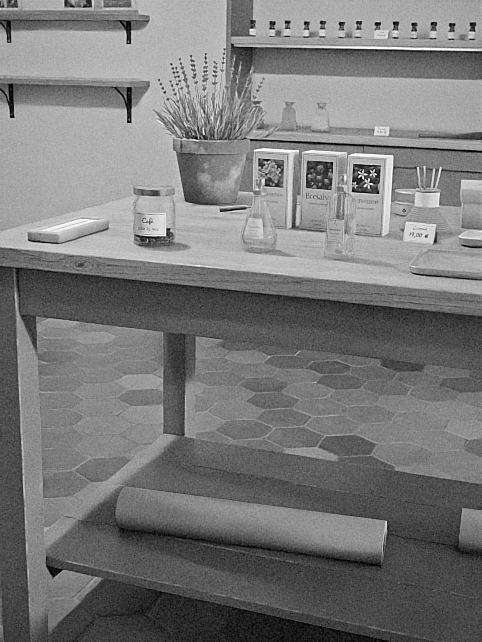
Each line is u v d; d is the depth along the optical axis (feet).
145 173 13.861
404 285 4.208
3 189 14.750
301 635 6.045
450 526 6.110
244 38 11.983
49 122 14.197
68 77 13.356
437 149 10.947
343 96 12.547
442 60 12.010
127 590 6.514
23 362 5.154
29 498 5.367
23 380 5.174
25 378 5.191
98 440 9.073
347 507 6.345
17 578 5.478
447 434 9.415
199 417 9.723
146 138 13.724
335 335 4.483
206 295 4.662
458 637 4.915
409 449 9.028
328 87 12.586
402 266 4.601
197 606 6.343
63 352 11.765
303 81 12.680
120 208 6.196
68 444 8.963
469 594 5.321
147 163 13.813
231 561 5.625
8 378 5.157
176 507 5.826
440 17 11.893
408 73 12.191
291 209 5.578
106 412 9.798
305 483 6.697
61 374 10.945
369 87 12.403
